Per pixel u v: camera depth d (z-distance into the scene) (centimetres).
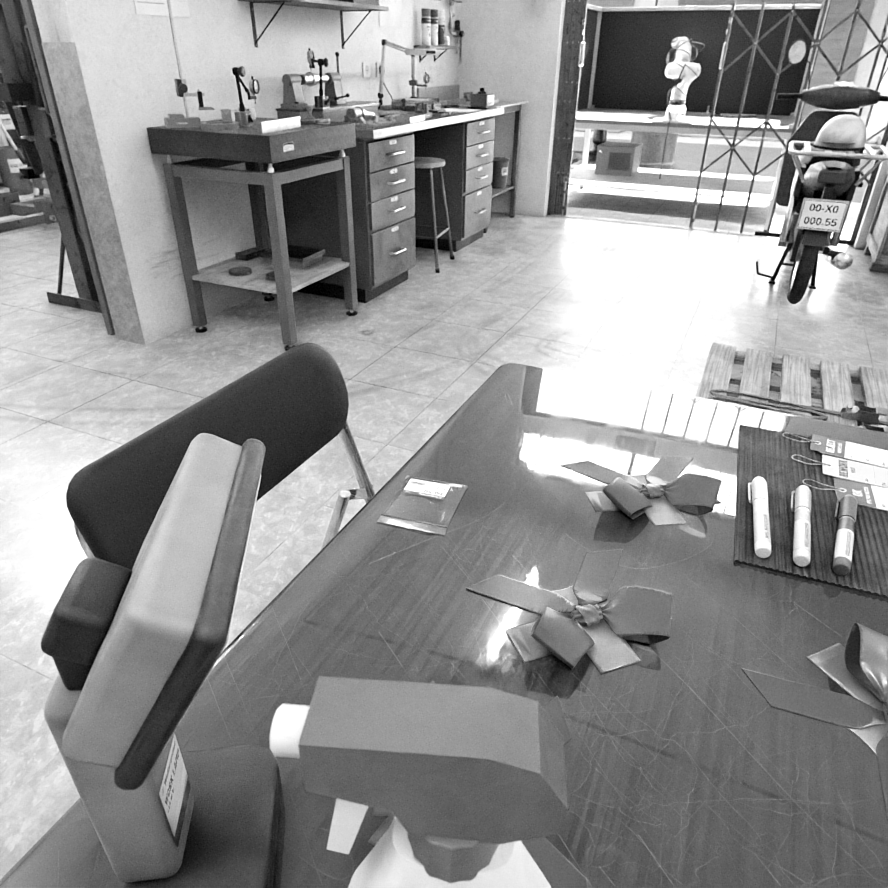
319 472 216.3
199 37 297.4
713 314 351.3
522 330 328.6
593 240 488.3
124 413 250.2
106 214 280.1
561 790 20.9
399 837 24.0
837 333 328.7
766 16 554.4
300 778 45.6
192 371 283.4
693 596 61.2
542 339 318.5
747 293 382.7
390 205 351.5
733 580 63.2
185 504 27.7
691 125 502.0
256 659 54.5
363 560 65.2
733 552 66.7
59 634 27.8
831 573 63.6
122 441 232.3
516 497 74.7
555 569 64.3
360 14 399.8
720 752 47.6
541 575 63.5
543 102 515.8
